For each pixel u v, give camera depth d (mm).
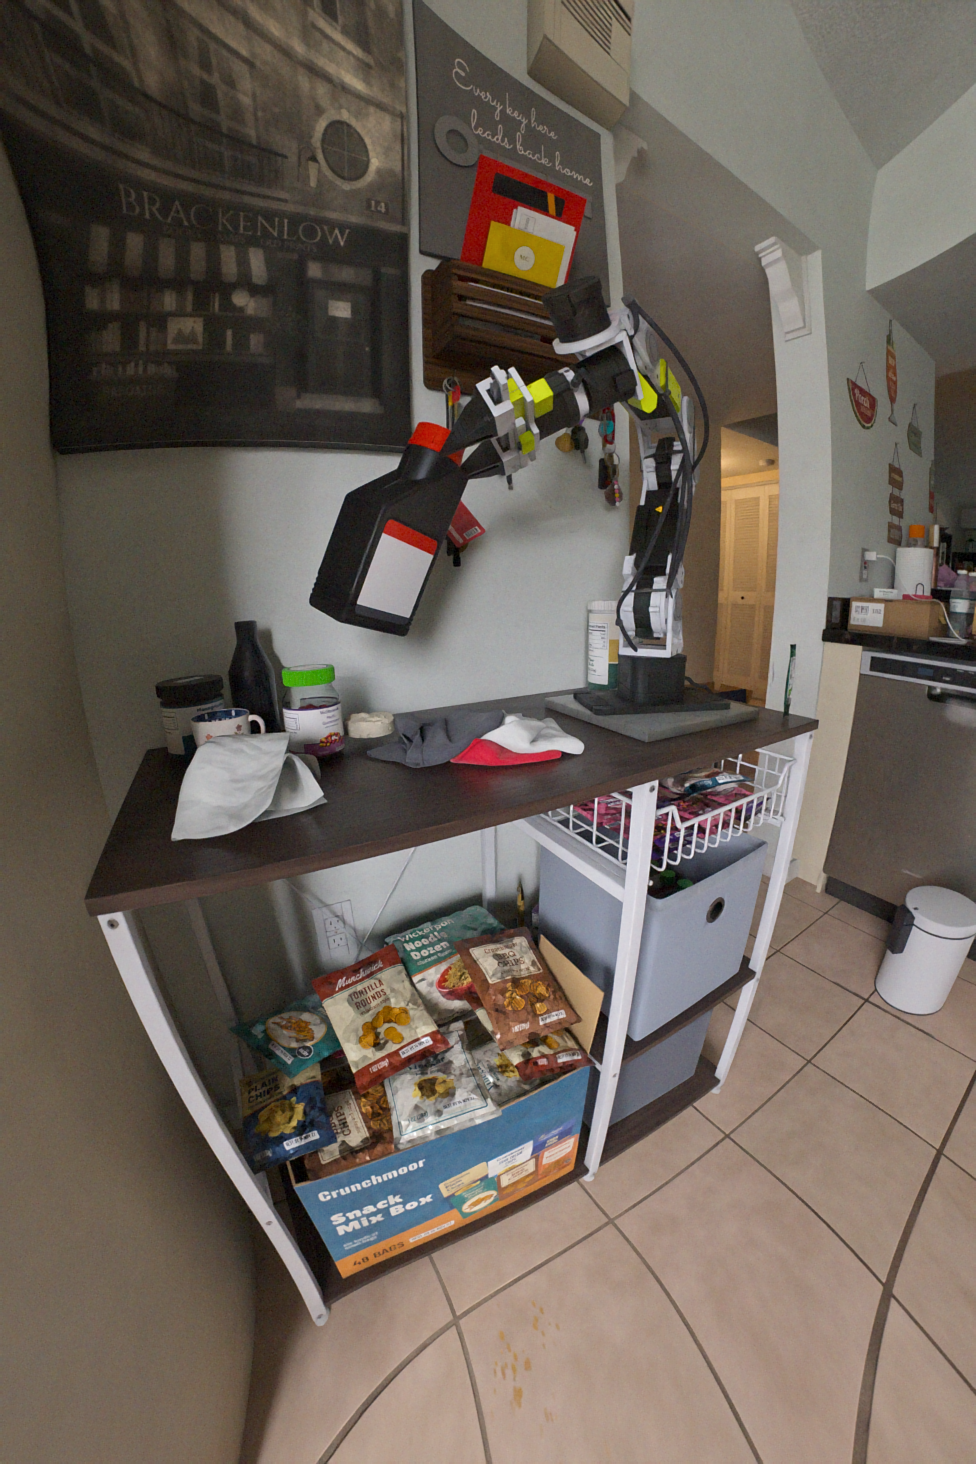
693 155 868
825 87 989
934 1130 698
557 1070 598
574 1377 470
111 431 515
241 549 659
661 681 699
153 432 540
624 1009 613
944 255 1098
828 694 1450
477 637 864
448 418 724
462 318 661
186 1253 384
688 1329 502
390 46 529
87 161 425
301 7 481
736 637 4675
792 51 911
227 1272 468
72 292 447
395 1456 435
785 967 1250
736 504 4384
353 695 783
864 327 1292
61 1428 238
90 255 445
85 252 442
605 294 810
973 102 1034
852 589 1481
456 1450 436
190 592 639
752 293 1402
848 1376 477
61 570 540
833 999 1096
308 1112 512
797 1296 523
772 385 2187
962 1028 892
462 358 709
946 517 5428
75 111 416
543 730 623
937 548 1490
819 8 890
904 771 1240
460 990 719
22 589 410
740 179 919
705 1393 462
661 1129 834
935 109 1061
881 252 1200
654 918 622
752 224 1060
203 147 466
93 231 440
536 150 675
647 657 690
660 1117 816
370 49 520
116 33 421
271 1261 581
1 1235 205
